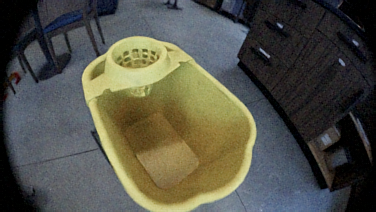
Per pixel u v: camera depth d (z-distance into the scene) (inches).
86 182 16.66
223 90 13.40
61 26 20.09
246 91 41.54
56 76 28.46
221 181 9.03
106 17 66.16
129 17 67.93
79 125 22.66
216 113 15.57
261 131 32.60
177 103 21.73
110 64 10.17
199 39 59.28
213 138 18.09
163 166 22.16
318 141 27.07
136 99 22.05
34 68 27.43
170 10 91.48
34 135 16.29
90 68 11.29
